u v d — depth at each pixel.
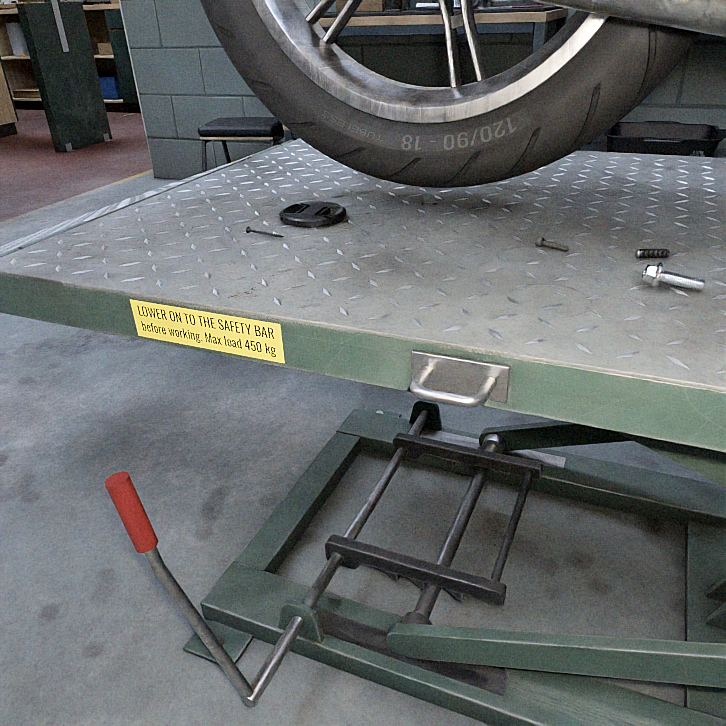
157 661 0.966
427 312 0.559
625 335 0.510
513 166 0.744
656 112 2.552
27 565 1.143
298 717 0.883
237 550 1.158
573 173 0.964
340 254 0.693
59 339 1.924
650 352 0.484
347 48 2.911
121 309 0.640
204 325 0.604
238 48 0.796
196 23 3.140
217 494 1.292
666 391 0.457
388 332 0.529
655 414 0.468
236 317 0.584
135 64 3.385
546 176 0.954
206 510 1.252
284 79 0.794
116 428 1.506
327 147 0.817
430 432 1.379
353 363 0.556
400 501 1.255
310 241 0.734
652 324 0.524
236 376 1.697
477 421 1.480
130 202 1.015
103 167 3.990
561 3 0.515
